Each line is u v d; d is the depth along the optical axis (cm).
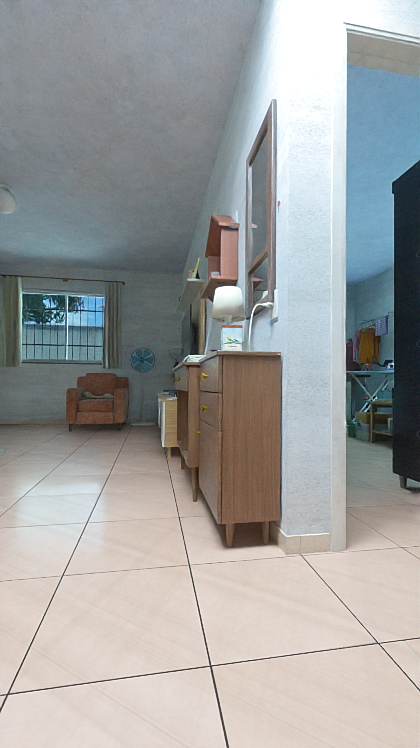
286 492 128.6
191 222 393.1
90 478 227.4
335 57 133.0
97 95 221.8
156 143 265.2
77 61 198.8
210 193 306.1
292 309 129.6
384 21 137.0
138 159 284.2
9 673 74.3
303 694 69.7
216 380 132.8
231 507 128.8
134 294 563.3
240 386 130.2
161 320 570.3
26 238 440.6
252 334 174.1
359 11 136.6
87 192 333.7
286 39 133.8
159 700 68.1
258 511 130.6
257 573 114.2
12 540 136.9
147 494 195.2
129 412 558.8
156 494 195.3
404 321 208.0
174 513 166.7
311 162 131.9
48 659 78.0
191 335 342.8
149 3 168.4
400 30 138.2
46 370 537.7
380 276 563.0
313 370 130.7
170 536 141.4
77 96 222.8
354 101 224.9
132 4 168.9
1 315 527.8
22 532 144.3
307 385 130.2
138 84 213.5
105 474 237.7
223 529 148.8
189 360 205.5
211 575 112.8
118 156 280.7
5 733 61.6
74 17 175.1
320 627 89.0
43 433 431.6
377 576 113.1
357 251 473.9
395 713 66.0
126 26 179.2
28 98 224.8
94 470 248.6
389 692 70.4
